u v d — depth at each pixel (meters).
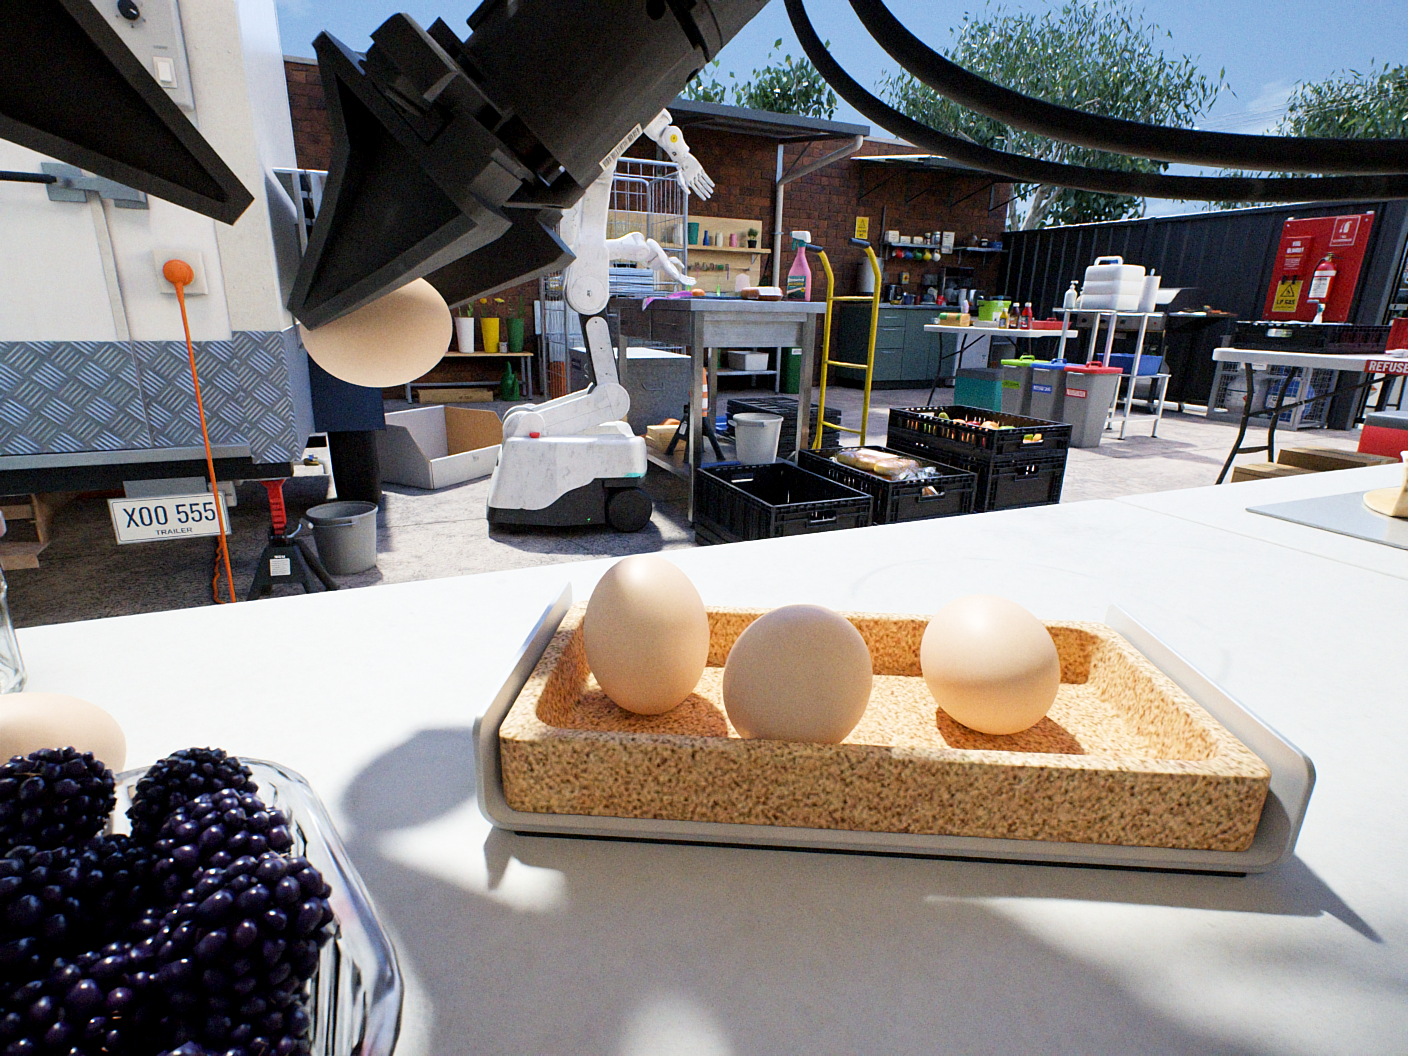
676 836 0.204
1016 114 0.151
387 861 0.196
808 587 0.394
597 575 0.404
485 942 0.172
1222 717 0.221
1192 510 0.567
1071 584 0.407
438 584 0.387
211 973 0.110
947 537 0.486
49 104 0.168
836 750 0.201
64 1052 0.104
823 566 0.426
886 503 2.450
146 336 1.842
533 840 0.205
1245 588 0.407
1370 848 0.209
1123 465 4.440
